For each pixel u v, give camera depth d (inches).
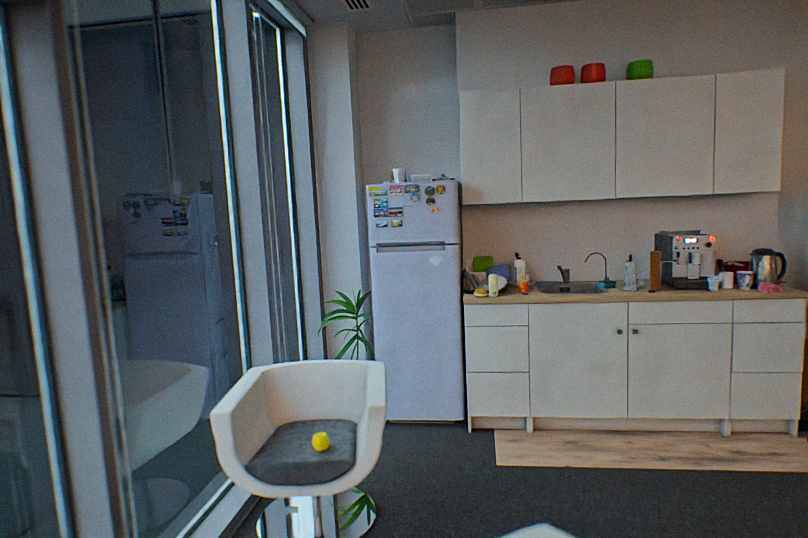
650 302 121.83
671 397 123.93
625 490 103.69
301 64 143.72
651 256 125.66
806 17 131.04
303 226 149.50
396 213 131.41
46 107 58.65
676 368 122.93
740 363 120.49
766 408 121.31
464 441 128.24
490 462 117.34
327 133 149.63
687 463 112.90
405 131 157.43
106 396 64.34
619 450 120.09
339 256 153.76
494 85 143.29
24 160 59.50
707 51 135.08
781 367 119.38
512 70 142.16
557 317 125.18
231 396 93.34
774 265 121.60
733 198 138.71
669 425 127.94
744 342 119.78
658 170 128.97
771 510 94.95
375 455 86.47
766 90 123.46
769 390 120.71
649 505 98.30
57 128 58.79
